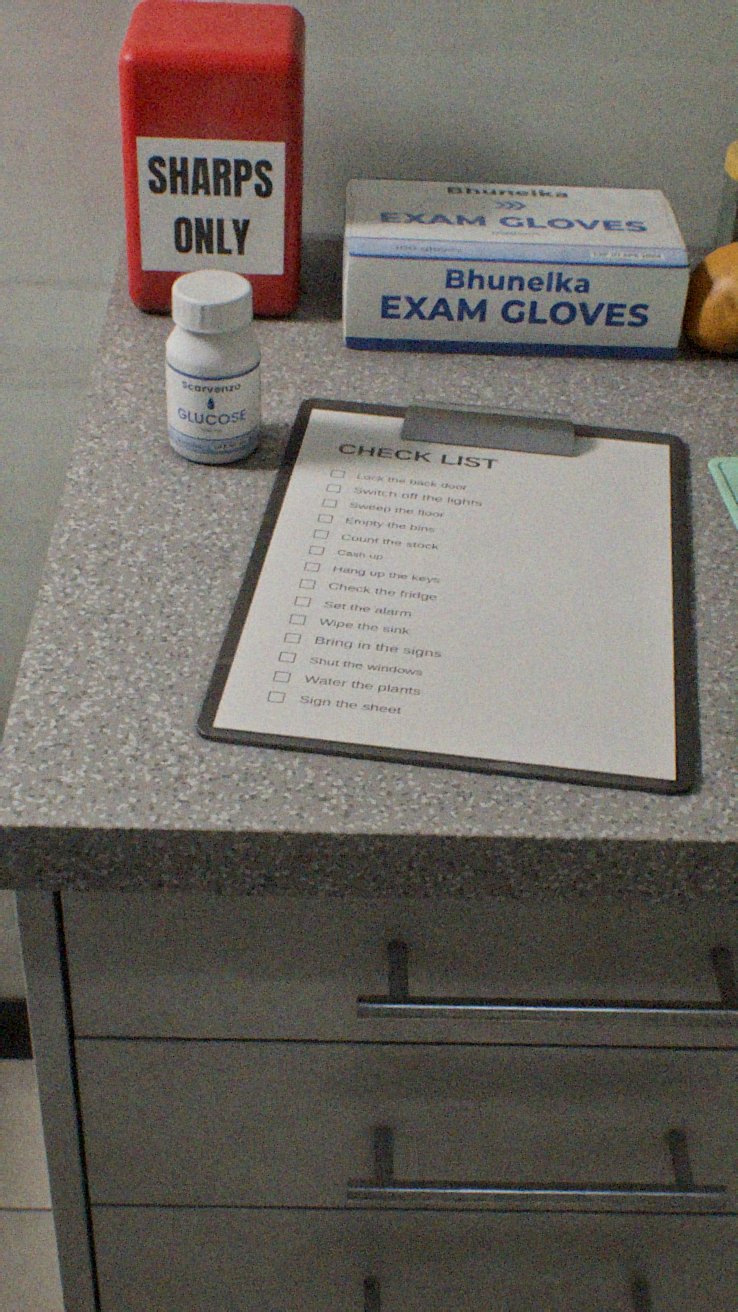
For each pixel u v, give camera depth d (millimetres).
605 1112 919
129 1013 865
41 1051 882
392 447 982
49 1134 924
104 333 1086
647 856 746
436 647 834
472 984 855
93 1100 907
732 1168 952
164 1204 965
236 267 1083
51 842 736
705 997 863
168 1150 935
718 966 834
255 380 947
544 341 1080
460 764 769
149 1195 960
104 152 1184
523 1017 805
